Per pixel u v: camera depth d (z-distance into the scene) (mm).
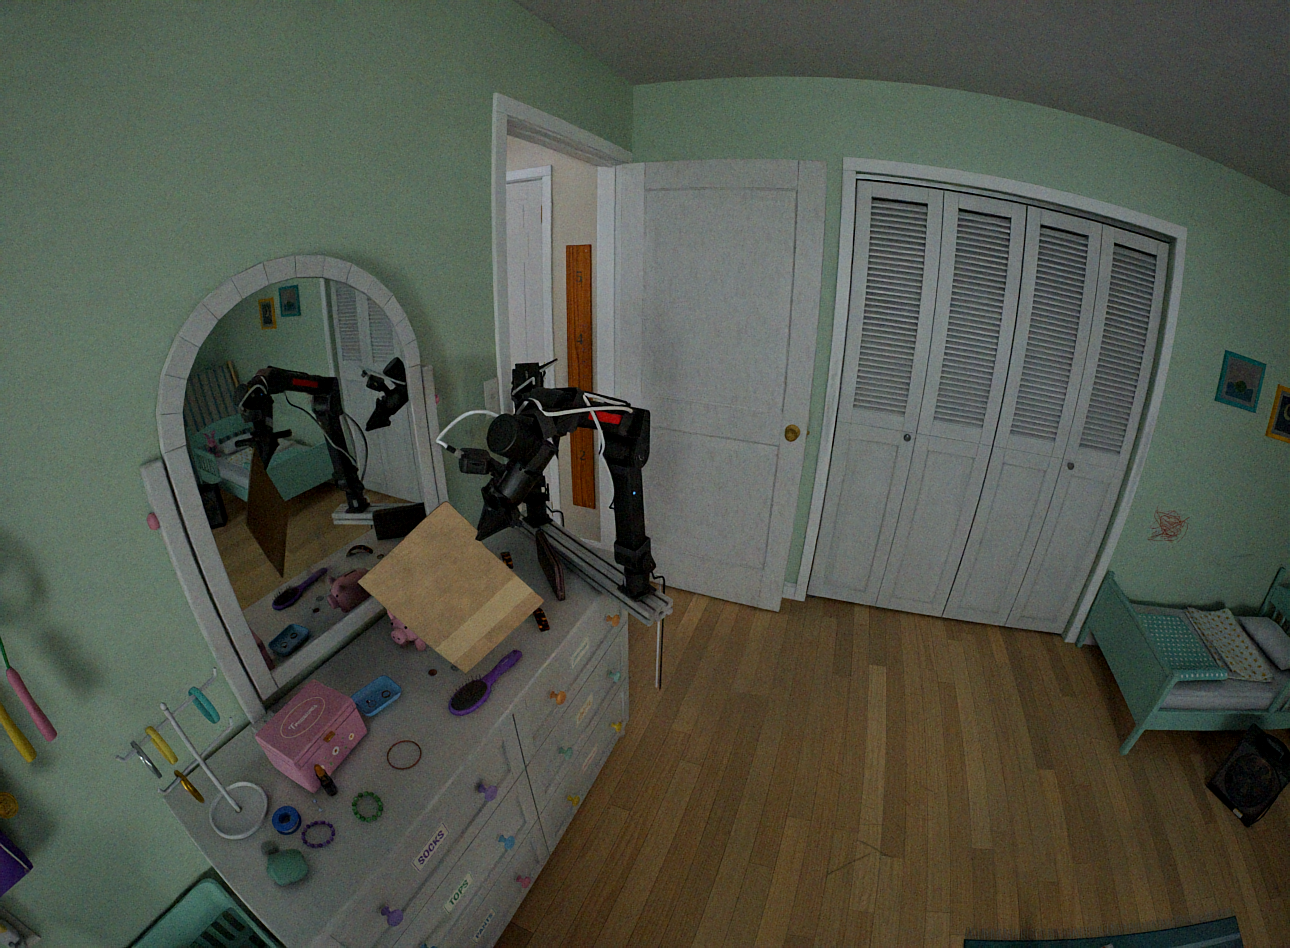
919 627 2259
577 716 1256
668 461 2368
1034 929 834
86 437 456
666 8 1181
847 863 1204
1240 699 1046
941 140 1561
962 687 1853
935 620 2299
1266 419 1241
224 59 490
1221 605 1565
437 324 1194
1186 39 519
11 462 337
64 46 230
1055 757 1409
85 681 441
